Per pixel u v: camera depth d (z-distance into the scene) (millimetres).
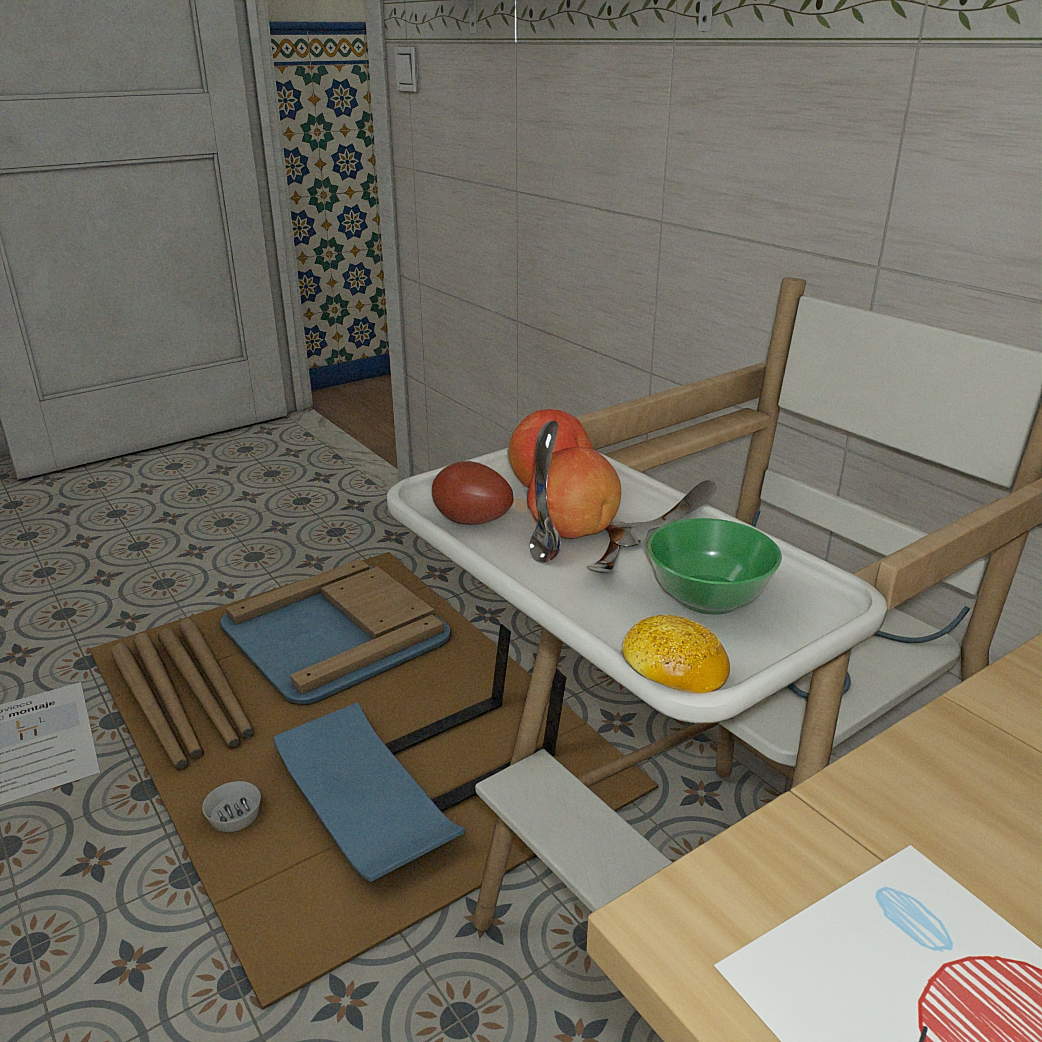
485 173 1806
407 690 1828
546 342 1792
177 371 2873
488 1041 1197
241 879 1420
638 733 1723
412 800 1538
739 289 1354
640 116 1423
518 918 1363
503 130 1721
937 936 471
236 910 1369
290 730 1652
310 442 2967
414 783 1573
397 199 2124
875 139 1114
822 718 806
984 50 984
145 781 1617
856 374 1057
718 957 462
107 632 2024
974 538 799
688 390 1102
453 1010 1235
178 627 2027
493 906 1309
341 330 3387
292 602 2081
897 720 1330
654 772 1632
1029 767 580
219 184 2738
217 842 1485
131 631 2027
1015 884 500
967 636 1005
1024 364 908
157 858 1466
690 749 1684
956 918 480
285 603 2070
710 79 1294
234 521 2485
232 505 2570
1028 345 1031
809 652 666
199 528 2451
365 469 2780
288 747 1633
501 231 1815
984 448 955
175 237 2727
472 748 1679
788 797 558
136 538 2403
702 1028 429
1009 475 940
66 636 2010
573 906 1382
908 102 1069
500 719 1750
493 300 1907
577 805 1104
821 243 1217
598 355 1669
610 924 479
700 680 617
